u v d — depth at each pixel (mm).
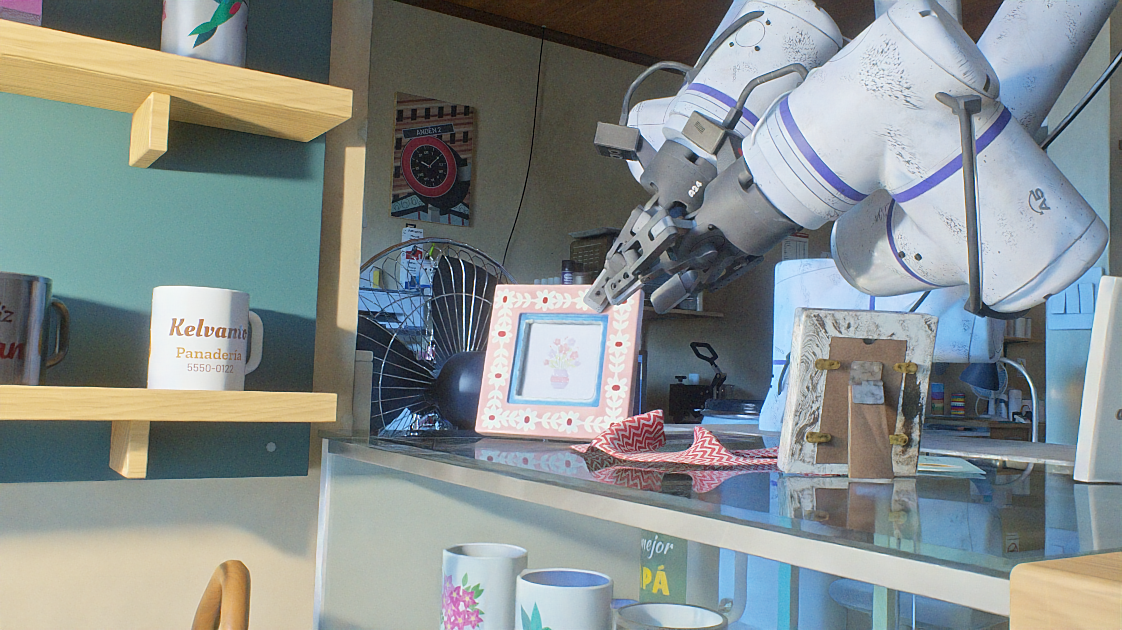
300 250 1001
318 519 965
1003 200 688
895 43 680
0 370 760
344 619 960
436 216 4355
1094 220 703
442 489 1022
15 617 868
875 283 872
